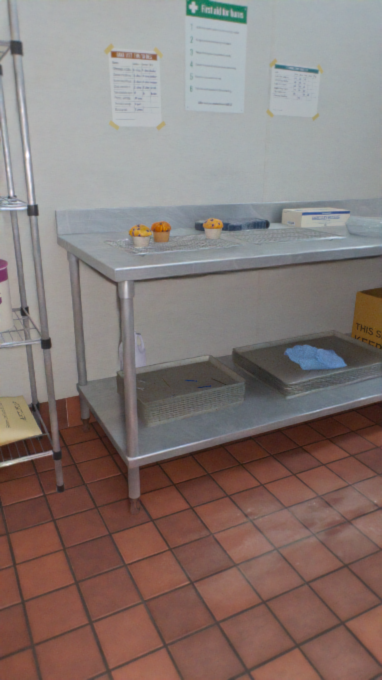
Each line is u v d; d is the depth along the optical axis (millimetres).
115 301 2289
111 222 2115
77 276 2072
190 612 1409
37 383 2242
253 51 2215
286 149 2445
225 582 1510
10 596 1455
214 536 1696
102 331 2306
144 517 1780
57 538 1679
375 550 1639
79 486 1944
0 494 1895
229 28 2131
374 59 2513
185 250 1626
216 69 2161
